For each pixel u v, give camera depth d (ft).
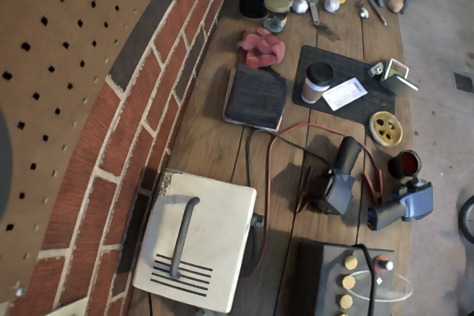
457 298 3.857
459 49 5.858
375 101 1.893
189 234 1.118
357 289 1.014
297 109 1.870
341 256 1.065
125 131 1.063
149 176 1.462
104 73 0.718
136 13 0.788
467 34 6.067
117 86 0.924
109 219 1.074
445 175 4.653
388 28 2.198
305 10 2.138
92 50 0.628
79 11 0.531
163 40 1.200
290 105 1.880
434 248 4.172
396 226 1.589
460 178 4.629
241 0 2.022
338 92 1.909
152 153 1.437
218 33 2.115
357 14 2.246
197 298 1.027
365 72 1.985
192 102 1.886
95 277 0.990
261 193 1.671
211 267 1.073
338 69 1.986
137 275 1.054
